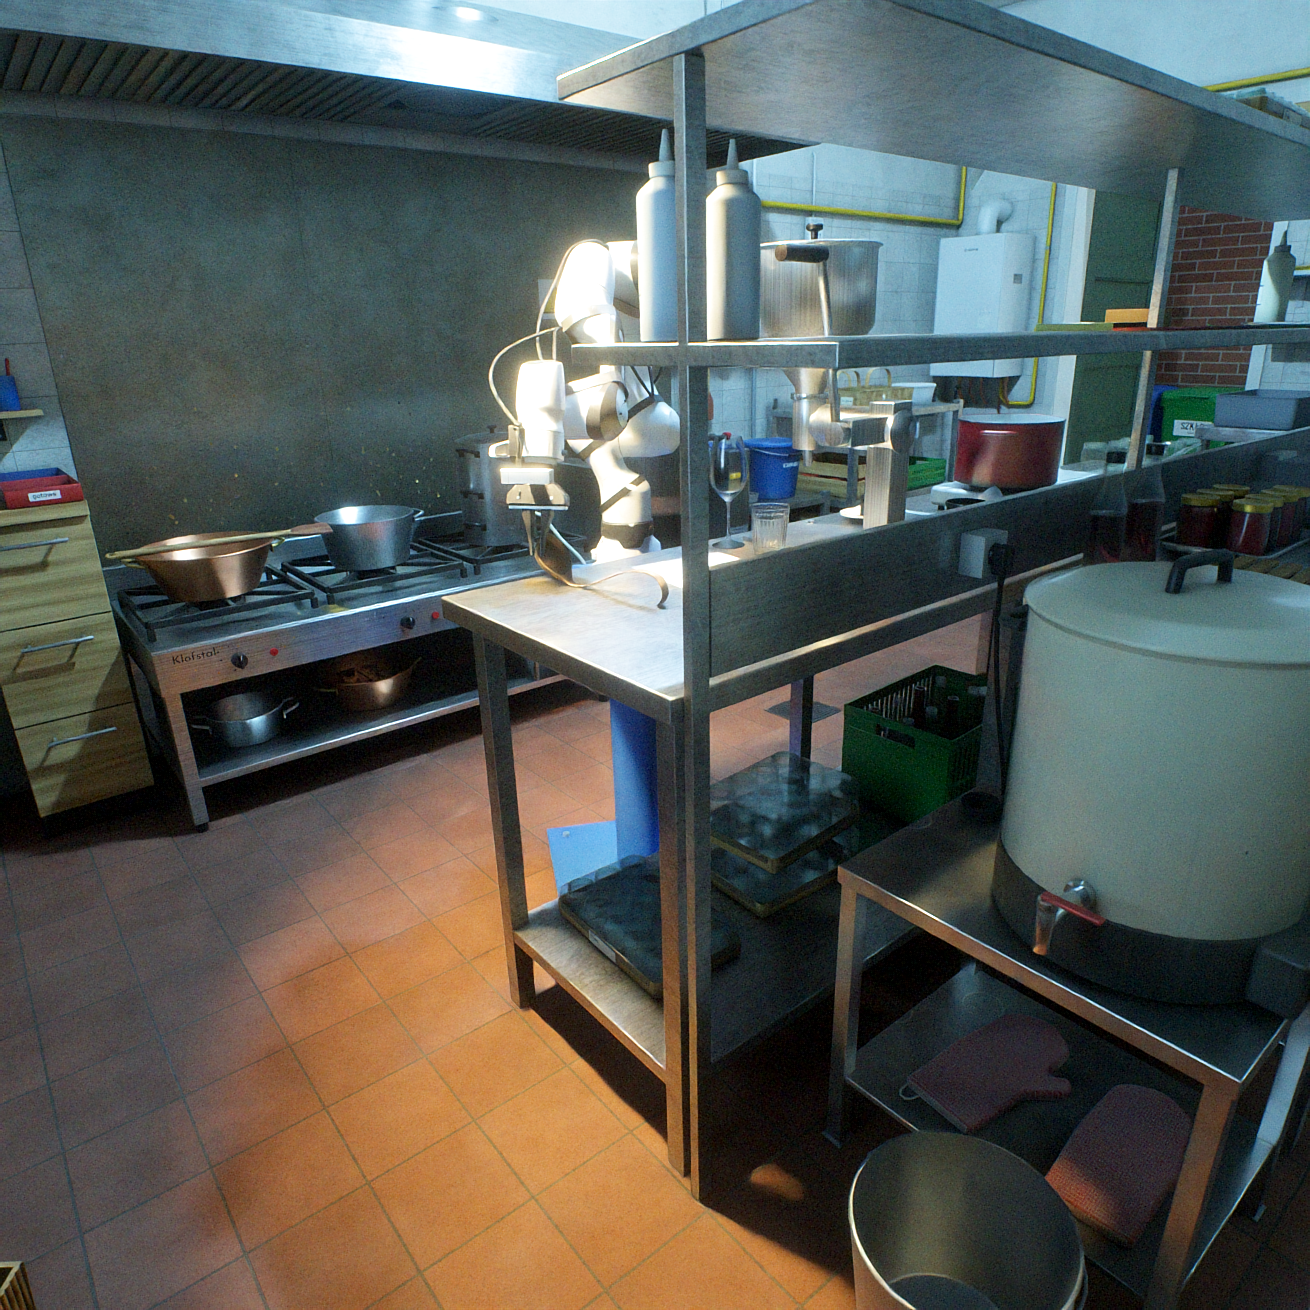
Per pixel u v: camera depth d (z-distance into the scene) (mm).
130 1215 1406
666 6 3519
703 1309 1253
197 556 2772
